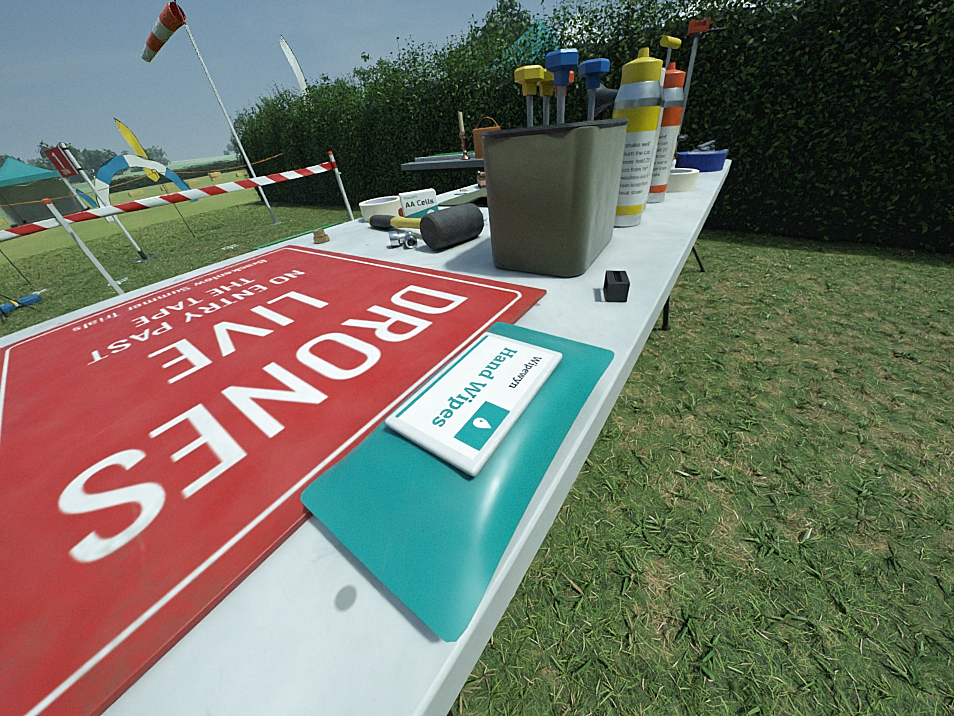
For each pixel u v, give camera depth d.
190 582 0.128
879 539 0.700
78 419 0.225
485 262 0.430
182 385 0.250
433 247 0.488
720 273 1.971
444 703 0.112
